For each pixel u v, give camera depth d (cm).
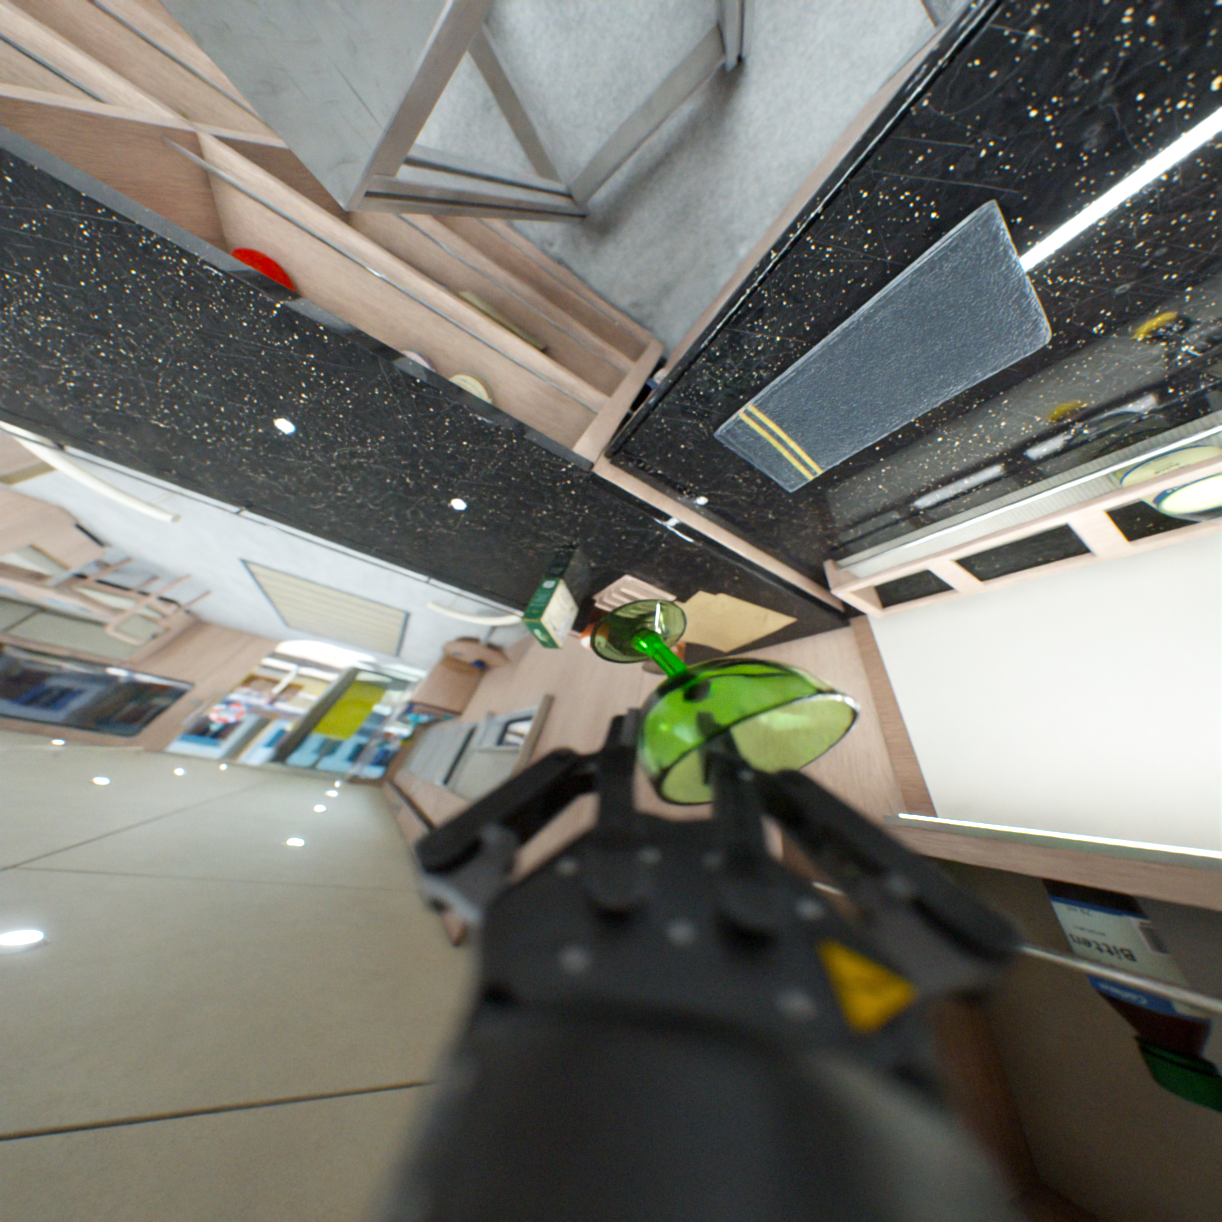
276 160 46.9
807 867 28.3
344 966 72.8
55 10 46.8
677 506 51.9
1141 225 23.7
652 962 6.4
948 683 45.9
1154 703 32.6
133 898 83.7
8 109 29.3
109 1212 31.5
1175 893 15.0
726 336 33.0
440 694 341.5
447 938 92.5
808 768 54.8
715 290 86.3
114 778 213.0
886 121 22.2
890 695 50.8
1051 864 17.8
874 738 49.9
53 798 150.5
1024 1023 28.6
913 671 50.0
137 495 213.5
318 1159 38.4
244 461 50.1
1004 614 45.3
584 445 47.3
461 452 42.3
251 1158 37.3
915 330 29.4
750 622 66.3
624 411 59.4
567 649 189.9
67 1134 36.5
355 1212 34.6
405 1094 47.6
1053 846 20.0
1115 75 19.5
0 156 25.3
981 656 44.8
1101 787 32.3
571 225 80.4
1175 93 19.7
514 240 78.7
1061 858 17.6
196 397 41.5
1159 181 22.2
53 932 66.7
